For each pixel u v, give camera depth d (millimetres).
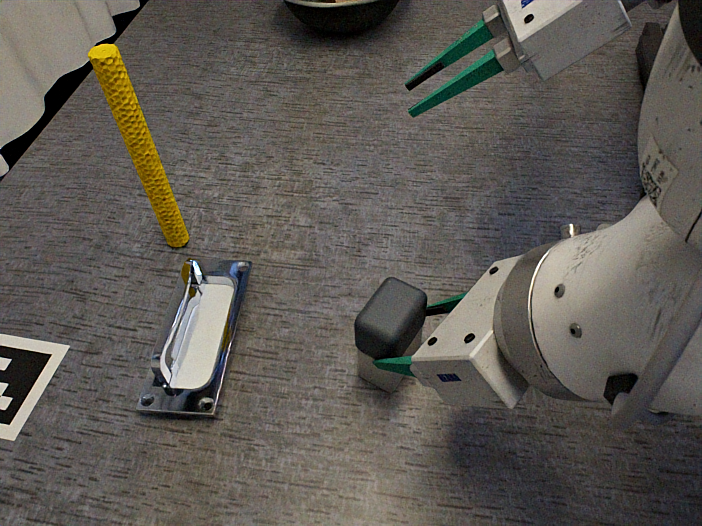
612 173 601
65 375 476
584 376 237
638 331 205
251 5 864
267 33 810
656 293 198
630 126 648
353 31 797
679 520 386
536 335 251
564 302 235
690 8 131
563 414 437
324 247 553
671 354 131
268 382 464
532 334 254
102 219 589
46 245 569
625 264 211
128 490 414
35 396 464
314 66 752
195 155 648
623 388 212
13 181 632
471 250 543
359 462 420
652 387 138
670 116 150
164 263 548
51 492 415
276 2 866
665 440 421
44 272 547
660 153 156
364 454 423
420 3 846
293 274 533
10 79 651
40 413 455
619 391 213
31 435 443
